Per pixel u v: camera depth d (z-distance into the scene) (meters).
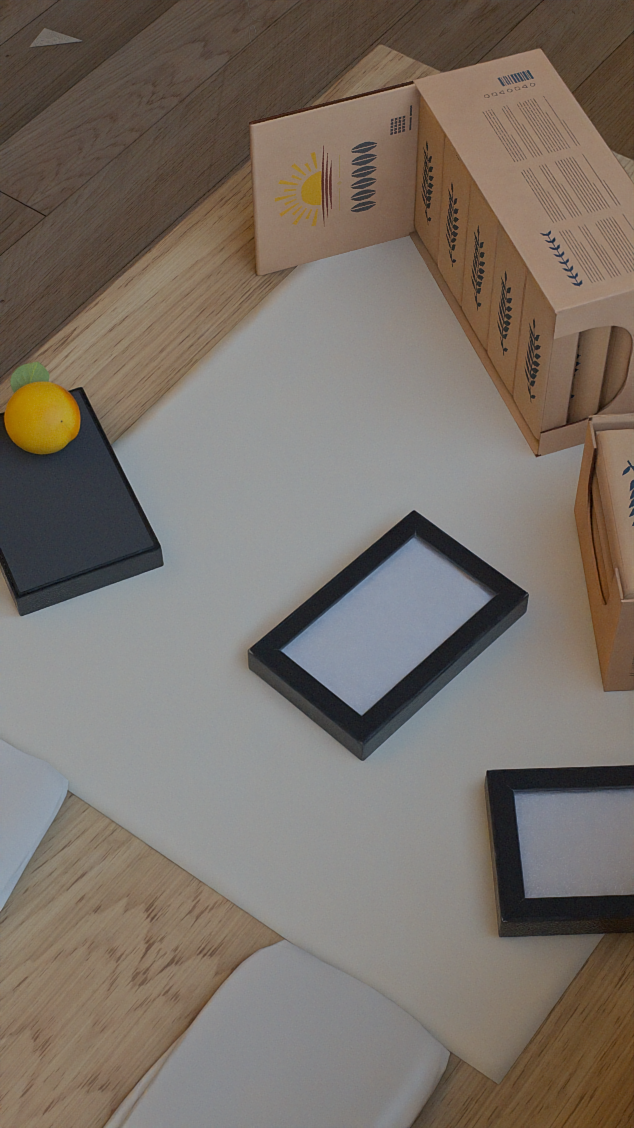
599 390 1.148
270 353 1.228
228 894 0.999
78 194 2.484
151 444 1.183
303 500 1.156
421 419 1.193
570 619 1.101
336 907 0.994
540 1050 0.946
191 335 1.239
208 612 1.107
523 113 1.171
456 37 2.668
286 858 1.011
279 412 1.198
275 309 1.252
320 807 1.029
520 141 1.155
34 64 2.643
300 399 1.204
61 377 1.219
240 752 1.050
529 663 1.083
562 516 1.146
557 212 1.118
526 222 1.113
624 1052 0.945
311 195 1.230
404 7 2.709
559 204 1.122
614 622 1.025
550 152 1.149
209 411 1.199
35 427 1.120
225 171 2.508
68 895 1.000
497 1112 0.928
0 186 2.495
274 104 2.587
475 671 1.080
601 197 1.125
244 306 1.254
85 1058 0.946
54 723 1.063
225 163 2.517
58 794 1.023
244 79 2.618
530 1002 0.961
